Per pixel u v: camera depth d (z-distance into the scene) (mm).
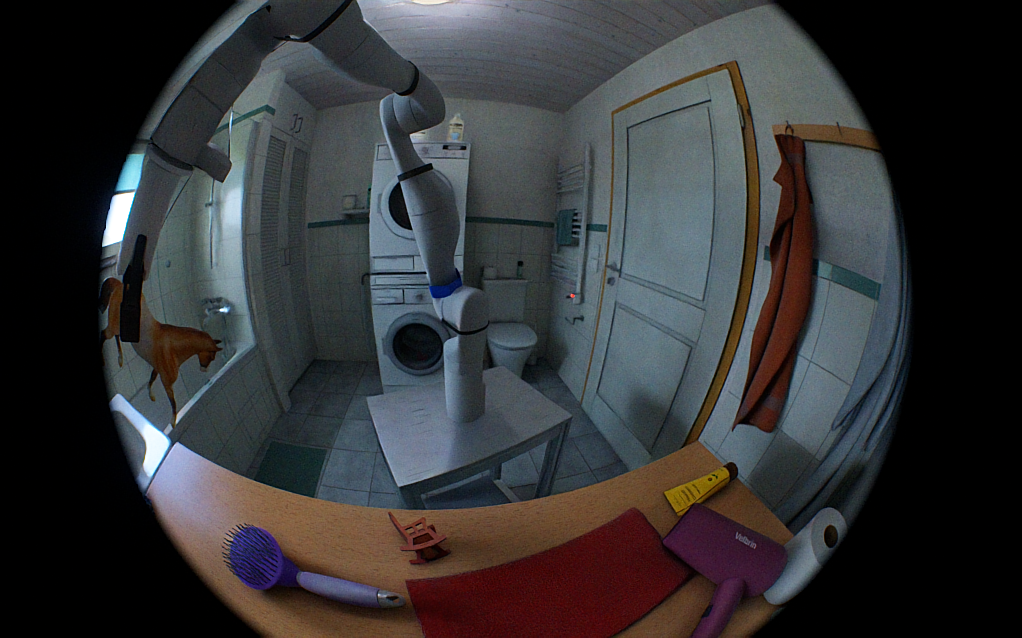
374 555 178
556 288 2376
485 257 2246
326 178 1713
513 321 2287
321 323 2058
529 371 2371
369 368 2154
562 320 2259
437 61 1156
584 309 1890
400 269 1561
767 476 431
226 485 154
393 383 1764
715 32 353
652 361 1163
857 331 195
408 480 425
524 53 1085
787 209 393
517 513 273
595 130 1545
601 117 1441
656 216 1099
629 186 1280
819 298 353
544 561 195
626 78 1077
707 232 809
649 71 877
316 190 1719
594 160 1624
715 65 479
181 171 57
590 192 1731
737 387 678
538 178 2142
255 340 1116
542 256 2354
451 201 445
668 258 1050
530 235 2274
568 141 1967
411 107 318
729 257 714
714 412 775
